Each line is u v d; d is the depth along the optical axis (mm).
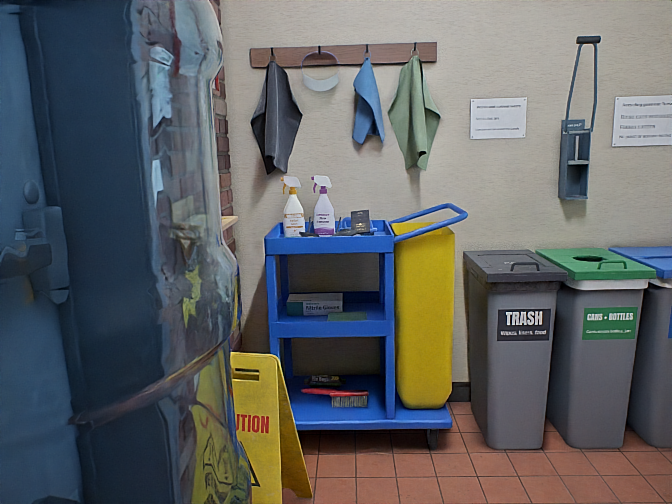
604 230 2356
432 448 2106
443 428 2058
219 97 2200
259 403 1575
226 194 2250
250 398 1582
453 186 2337
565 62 2225
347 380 2422
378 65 2248
